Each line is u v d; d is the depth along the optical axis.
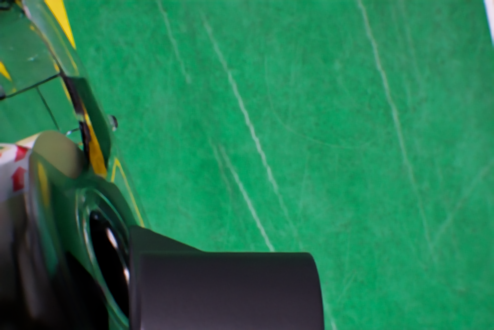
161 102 1.322
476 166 1.139
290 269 0.112
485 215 1.149
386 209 1.207
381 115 1.178
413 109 1.156
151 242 0.163
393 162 1.186
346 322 1.277
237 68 1.253
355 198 1.223
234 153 1.289
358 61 1.173
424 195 1.179
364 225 1.227
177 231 1.367
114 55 1.338
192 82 1.291
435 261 1.195
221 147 1.296
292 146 1.246
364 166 1.206
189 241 1.361
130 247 0.172
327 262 1.266
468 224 1.162
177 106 1.312
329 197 1.240
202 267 0.111
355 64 1.176
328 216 1.248
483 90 1.111
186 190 1.341
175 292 0.109
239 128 1.275
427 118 1.151
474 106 1.121
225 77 1.265
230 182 1.304
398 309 1.236
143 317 0.108
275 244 1.296
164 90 1.315
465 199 1.156
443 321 1.211
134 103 1.343
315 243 1.267
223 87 1.270
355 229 1.235
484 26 1.092
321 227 1.257
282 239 1.289
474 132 1.129
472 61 1.108
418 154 1.168
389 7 1.137
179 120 1.316
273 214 1.286
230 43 1.249
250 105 1.259
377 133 1.186
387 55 1.154
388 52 1.152
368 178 1.208
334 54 1.185
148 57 1.313
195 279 0.110
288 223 1.279
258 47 1.231
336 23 1.174
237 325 0.108
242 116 1.269
